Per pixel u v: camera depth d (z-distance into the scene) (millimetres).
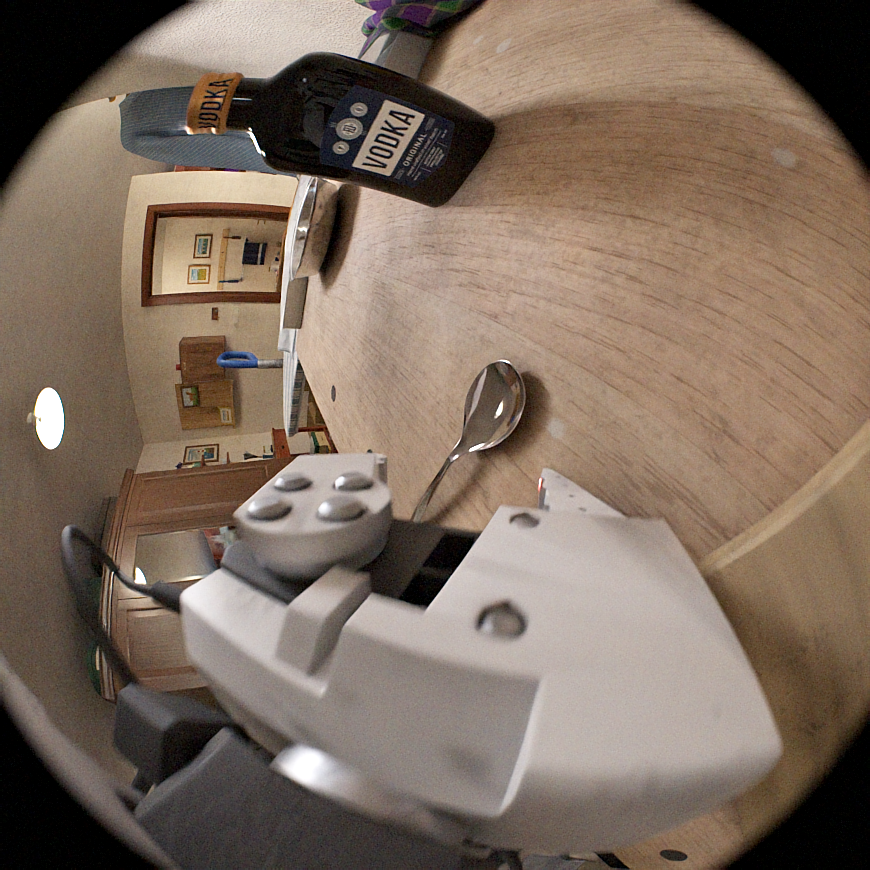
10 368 361
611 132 59
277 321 2569
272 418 3145
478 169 113
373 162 98
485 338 128
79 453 1050
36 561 473
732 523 56
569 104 65
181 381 2301
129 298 1556
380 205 203
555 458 105
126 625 767
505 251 111
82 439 1096
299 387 725
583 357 91
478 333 131
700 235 51
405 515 206
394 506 219
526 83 74
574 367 95
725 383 56
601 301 82
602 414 88
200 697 815
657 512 75
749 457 52
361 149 90
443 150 100
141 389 2057
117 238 1123
